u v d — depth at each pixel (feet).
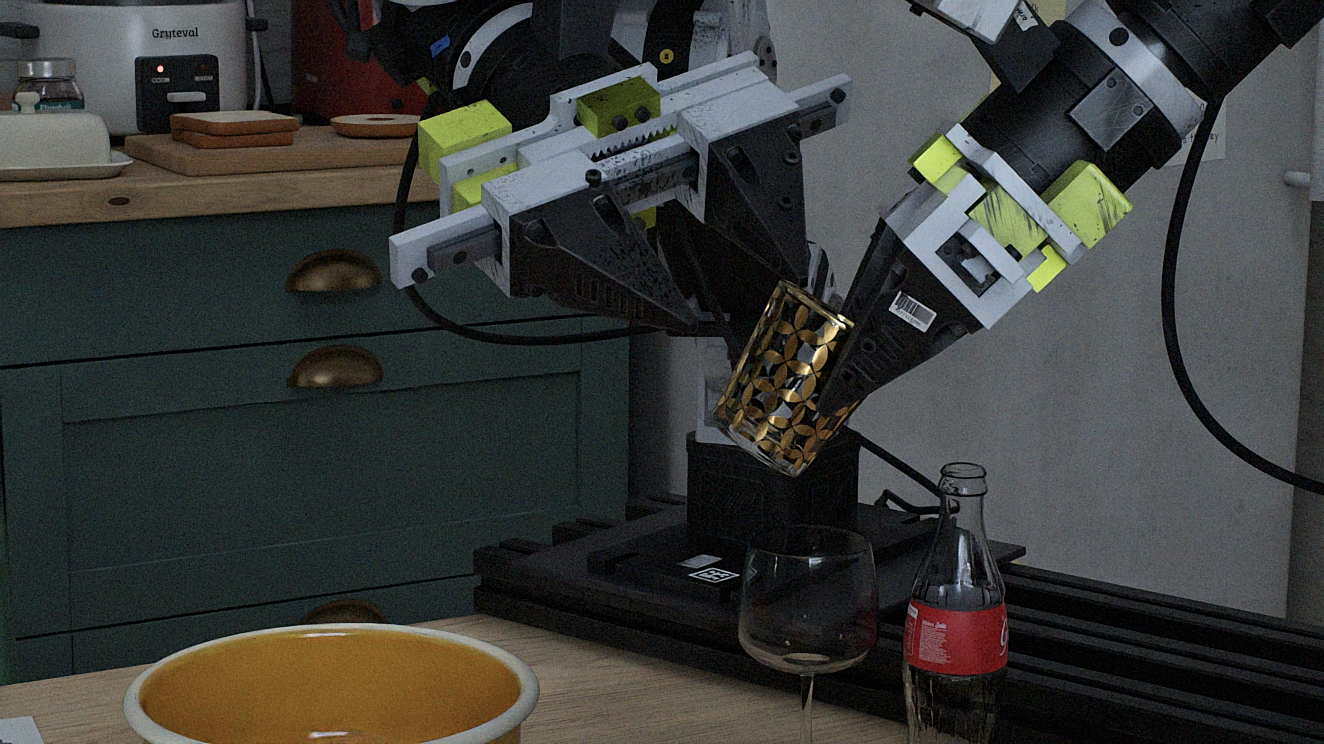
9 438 7.572
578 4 3.004
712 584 4.550
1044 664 4.270
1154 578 9.243
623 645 4.739
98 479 7.763
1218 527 9.354
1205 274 9.086
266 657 4.098
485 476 8.433
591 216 2.864
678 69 4.000
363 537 8.222
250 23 8.883
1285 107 9.125
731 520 4.752
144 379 7.749
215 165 7.730
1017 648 4.473
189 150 7.861
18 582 7.671
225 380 7.881
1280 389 9.377
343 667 4.141
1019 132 2.672
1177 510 9.236
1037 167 2.669
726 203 2.980
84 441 7.718
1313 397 9.769
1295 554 9.944
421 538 8.329
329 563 8.179
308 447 8.093
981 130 2.699
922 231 2.545
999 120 2.690
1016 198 2.534
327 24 8.922
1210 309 9.130
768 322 2.744
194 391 7.837
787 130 3.001
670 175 2.998
